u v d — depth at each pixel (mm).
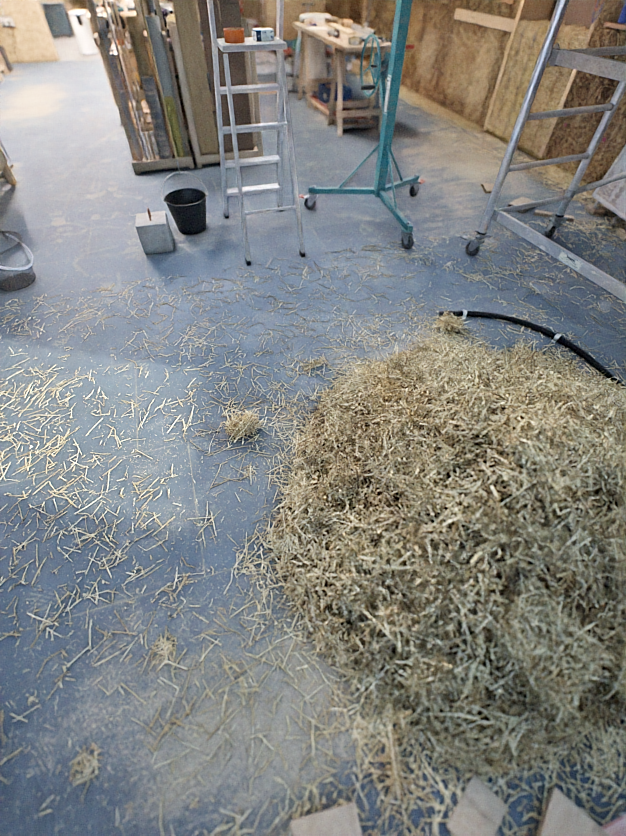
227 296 2396
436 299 2393
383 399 1660
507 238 2900
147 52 3189
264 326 2212
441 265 2646
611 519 1193
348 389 1860
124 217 3070
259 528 1453
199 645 1209
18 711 1100
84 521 1464
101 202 3245
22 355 2045
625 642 1190
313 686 1145
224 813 974
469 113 4708
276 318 2260
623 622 1152
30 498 1522
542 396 1416
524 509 1154
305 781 1013
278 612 1272
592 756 1045
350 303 2359
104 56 3197
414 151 4100
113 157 3924
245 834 951
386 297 2402
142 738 1065
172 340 2129
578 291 2464
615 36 3018
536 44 3655
